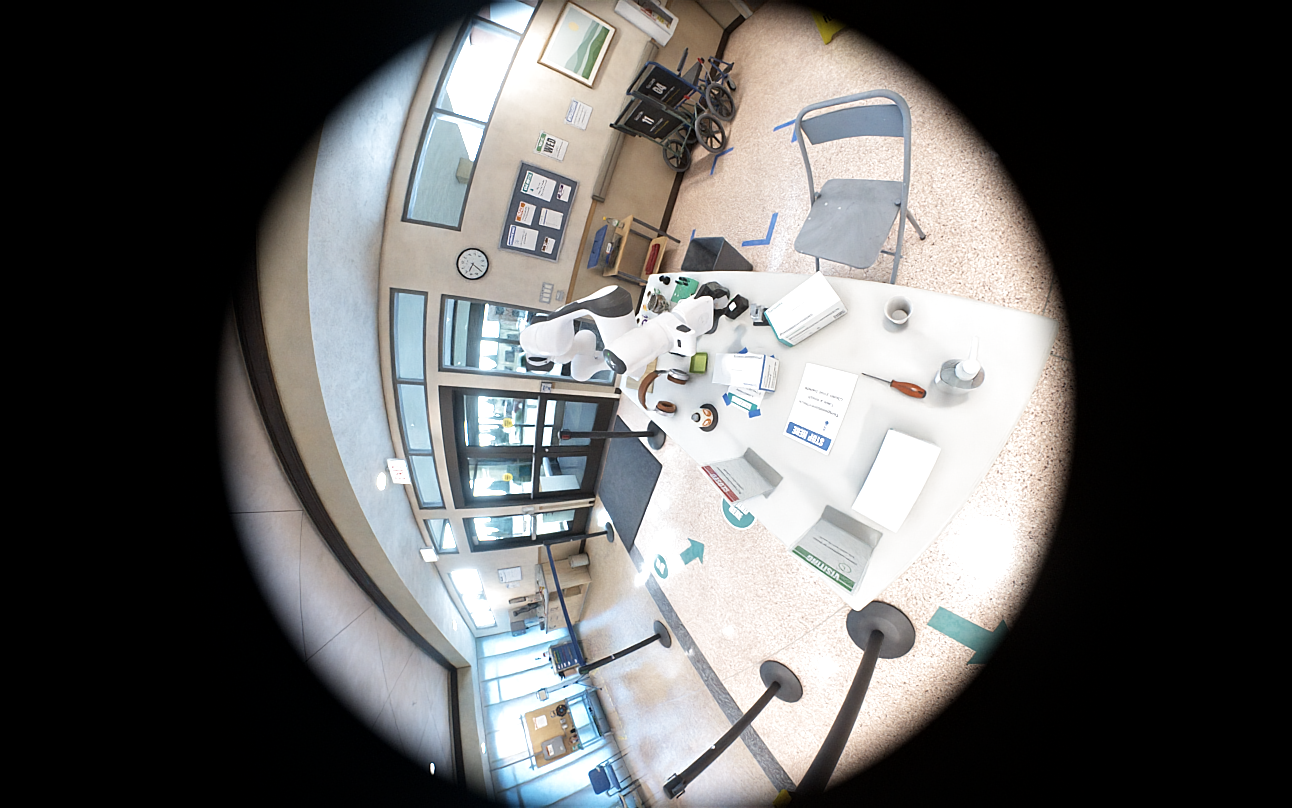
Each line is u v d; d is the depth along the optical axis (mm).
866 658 523
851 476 447
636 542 2613
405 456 2065
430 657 2410
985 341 229
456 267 1665
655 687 2009
